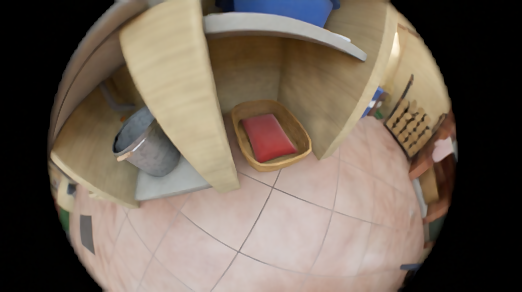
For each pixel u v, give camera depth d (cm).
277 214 41.6
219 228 38.3
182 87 11.4
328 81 33.6
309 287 20.5
